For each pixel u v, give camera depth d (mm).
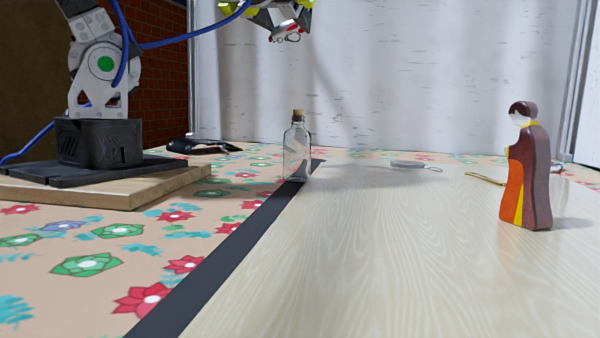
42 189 434
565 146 903
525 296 266
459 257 327
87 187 440
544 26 899
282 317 230
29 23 3688
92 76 479
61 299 244
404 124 986
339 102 994
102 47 478
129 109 5250
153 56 5719
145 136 5653
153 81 5760
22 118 3681
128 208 421
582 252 348
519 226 414
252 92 1035
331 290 264
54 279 269
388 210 456
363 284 274
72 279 270
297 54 1000
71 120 487
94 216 403
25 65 3676
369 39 954
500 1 910
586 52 873
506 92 940
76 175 454
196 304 244
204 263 302
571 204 513
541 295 268
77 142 489
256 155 831
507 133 952
